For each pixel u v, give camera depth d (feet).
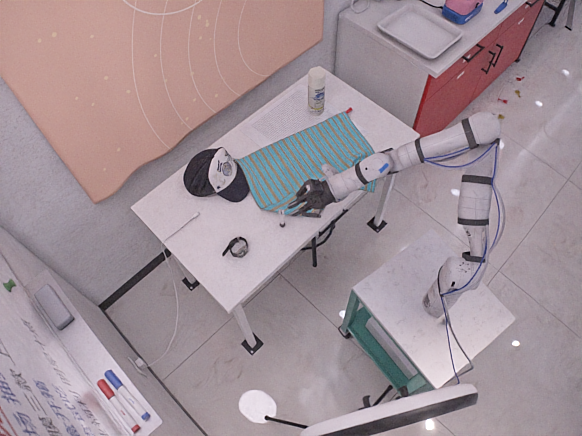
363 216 8.066
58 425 1.991
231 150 5.752
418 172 8.485
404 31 6.521
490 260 7.613
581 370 6.667
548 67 9.822
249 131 5.888
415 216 8.046
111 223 6.075
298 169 5.581
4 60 3.333
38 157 4.485
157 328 7.179
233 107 6.441
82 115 4.298
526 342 6.926
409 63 6.389
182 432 4.924
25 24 3.273
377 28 6.575
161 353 6.987
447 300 4.584
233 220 5.278
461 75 7.246
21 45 3.355
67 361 2.984
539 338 6.947
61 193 5.046
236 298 4.834
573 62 9.918
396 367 6.129
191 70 5.025
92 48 3.914
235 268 4.997
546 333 6.980
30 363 2.297
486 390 6.604
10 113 3.920
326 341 7.040
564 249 7.671
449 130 4.096
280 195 5.414
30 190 4.669
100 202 5.647
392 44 6.404
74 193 5.205
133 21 4.019
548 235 7.809
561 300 7.232
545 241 7.755
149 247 7.155
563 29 10.492
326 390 6.688
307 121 5.947
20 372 2.072
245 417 6.522
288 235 5.174
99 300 7.029
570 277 7.419
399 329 5.008
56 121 4.088
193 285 7.500
